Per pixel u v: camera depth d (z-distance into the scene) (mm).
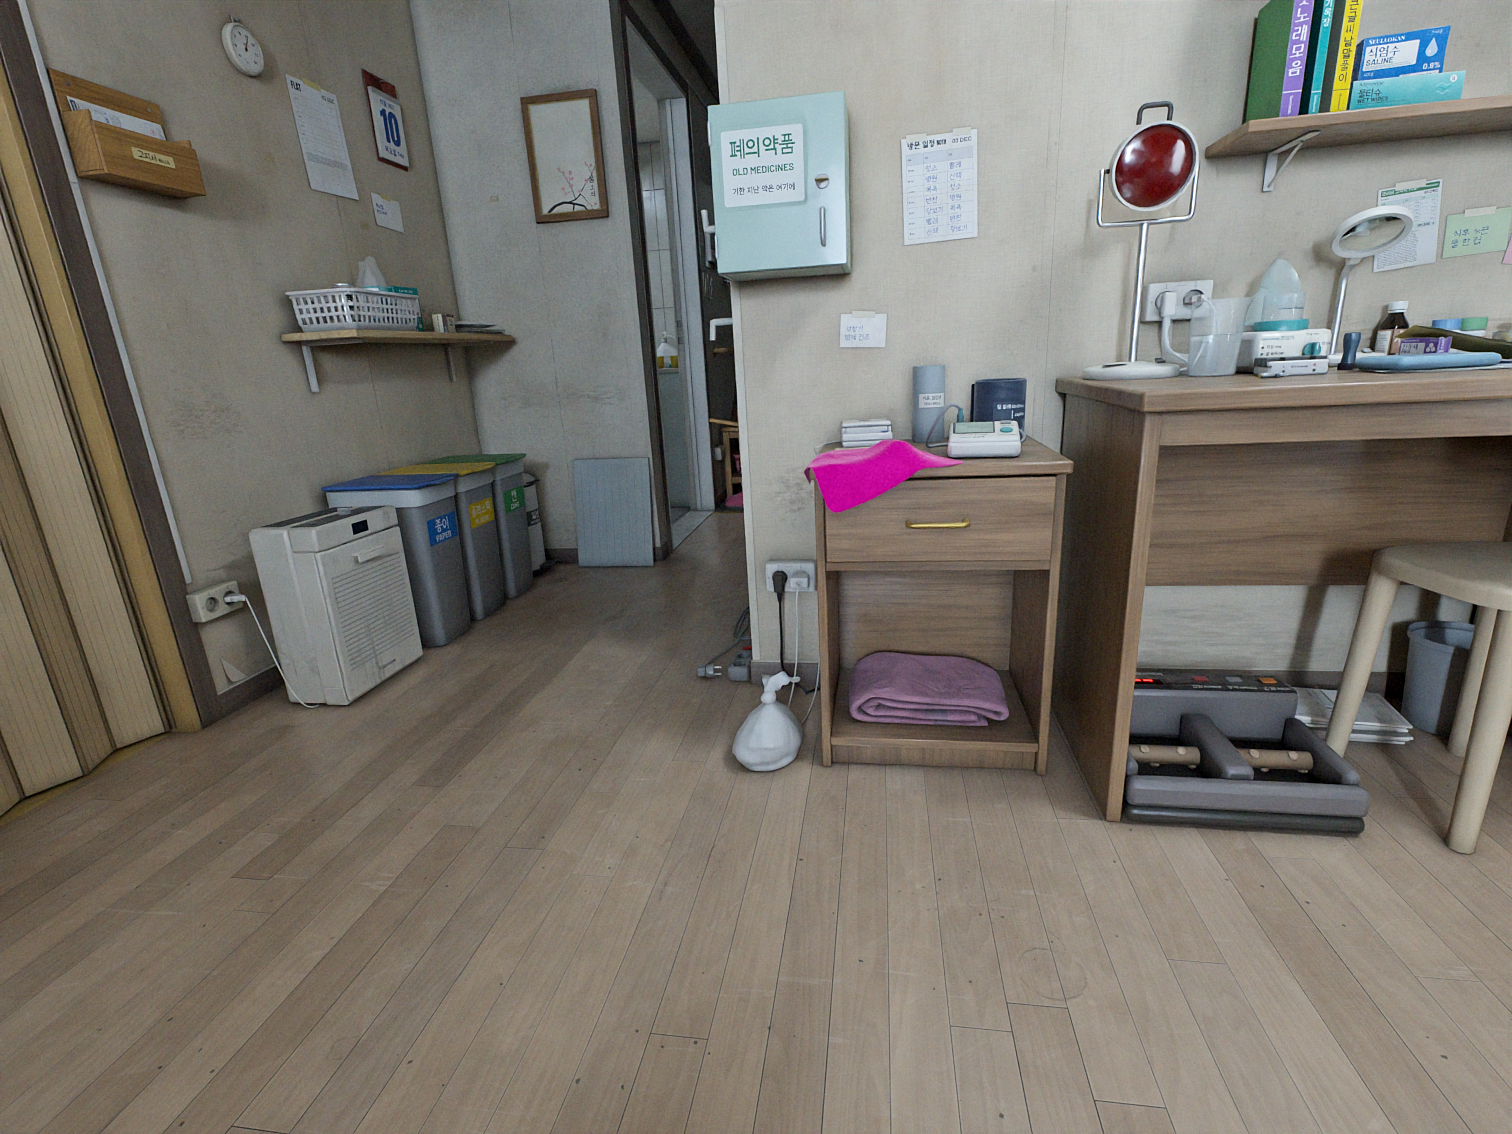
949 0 1411
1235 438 1084
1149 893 1114
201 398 1825
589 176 2704
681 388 3921
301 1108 857
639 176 2839
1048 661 1361
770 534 1781
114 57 1621
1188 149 1268
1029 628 1492
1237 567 1586
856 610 1754
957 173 1492
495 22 2618
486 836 1339
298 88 2134
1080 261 1504
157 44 1718
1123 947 1018
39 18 1476
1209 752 1311
